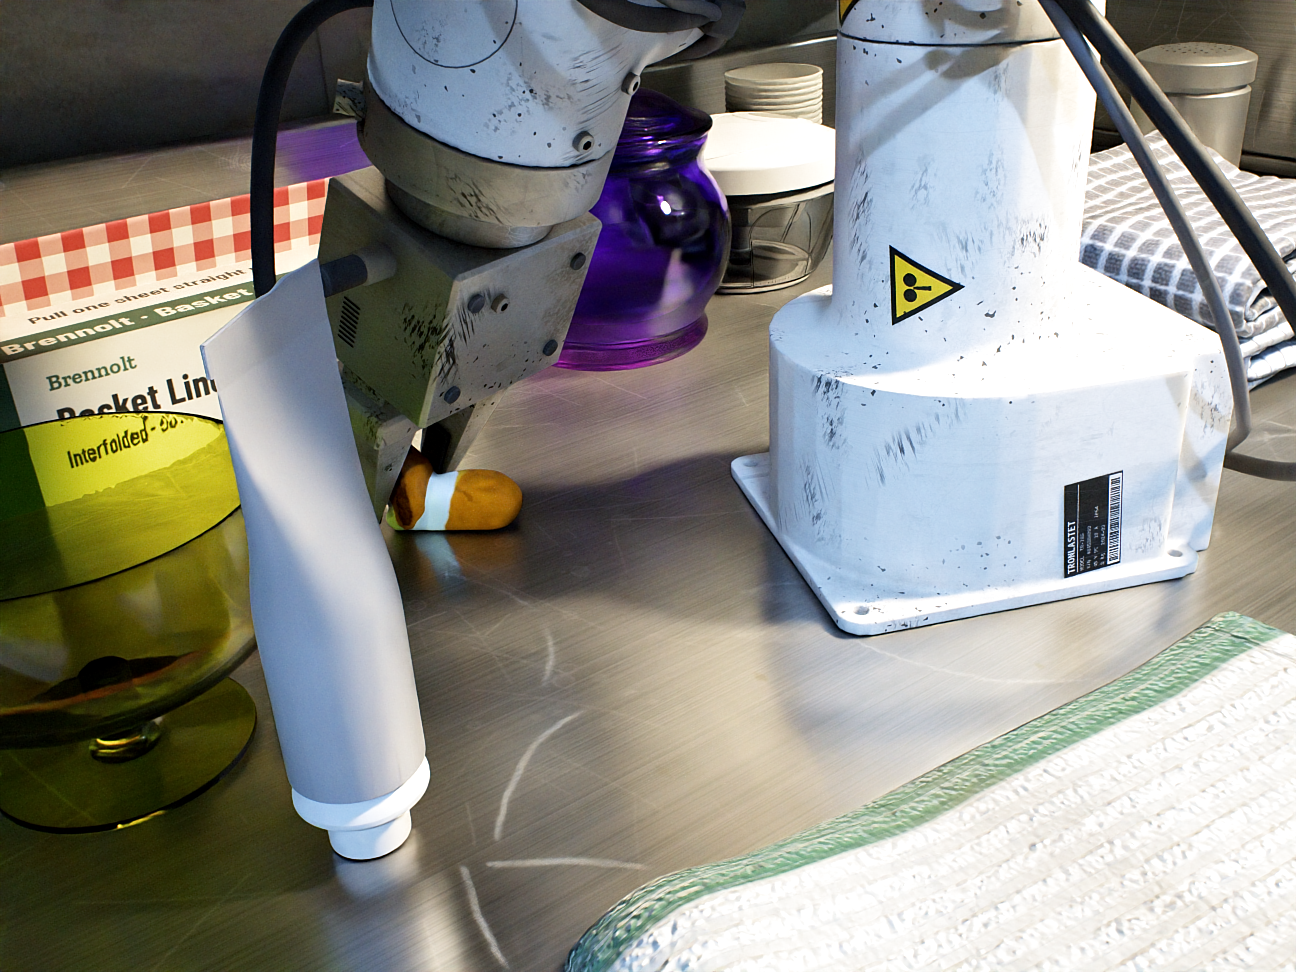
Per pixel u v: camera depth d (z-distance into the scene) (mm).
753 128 688
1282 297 323
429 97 345
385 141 362
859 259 406
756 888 280
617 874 318
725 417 563
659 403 581
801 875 285
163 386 533
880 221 394
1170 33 917
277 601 282
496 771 356
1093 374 394
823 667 392
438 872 322
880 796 324
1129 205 591
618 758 358
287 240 608
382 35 349
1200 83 772
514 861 324
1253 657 356
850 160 398
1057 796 312
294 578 277
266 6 705
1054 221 388
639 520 482
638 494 501
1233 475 491
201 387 544
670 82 827
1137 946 271
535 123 346
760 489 488
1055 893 285
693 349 639
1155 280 539
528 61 332
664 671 394
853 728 365
